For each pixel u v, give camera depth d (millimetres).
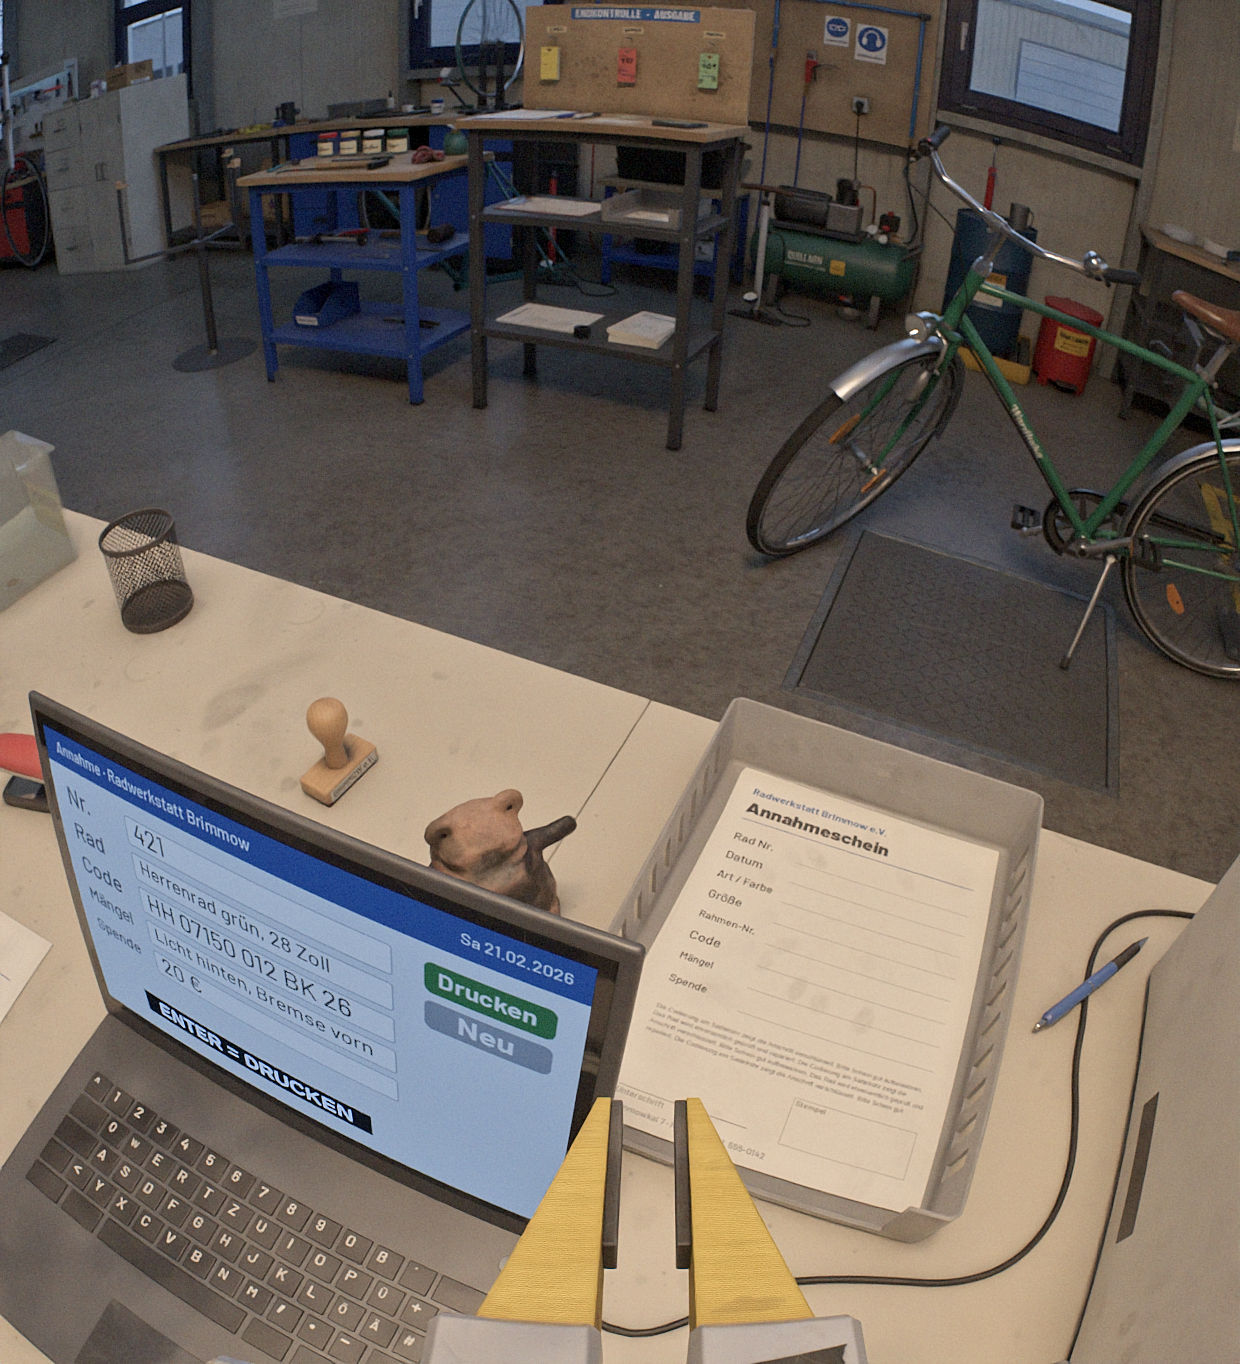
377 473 2605
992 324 3509
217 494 2515
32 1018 489
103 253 4903
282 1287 373
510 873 501
